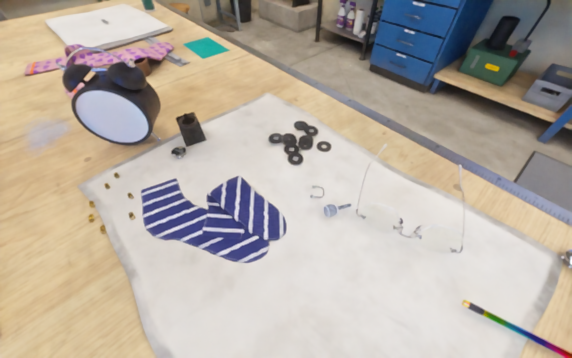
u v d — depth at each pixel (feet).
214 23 11.466
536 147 5.612
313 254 1.022
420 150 1.420
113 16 2.914
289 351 0.807
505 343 0.809
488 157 5.434
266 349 0.811
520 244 1.021
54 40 2.644
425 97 7.048
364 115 1.652
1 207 1.214
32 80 2.065
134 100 1.244
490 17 6.829
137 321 0.875
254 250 1.026
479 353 0.792
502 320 0.822
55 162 1.414
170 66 2.185
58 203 1.223
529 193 1.202
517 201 1.177
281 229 1.087
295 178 1.293
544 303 0.883
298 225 1.111
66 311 0.901
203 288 0.937
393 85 7.515
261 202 1.180
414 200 1.187
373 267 0.982
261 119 1.634
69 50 2.165
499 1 6.541
